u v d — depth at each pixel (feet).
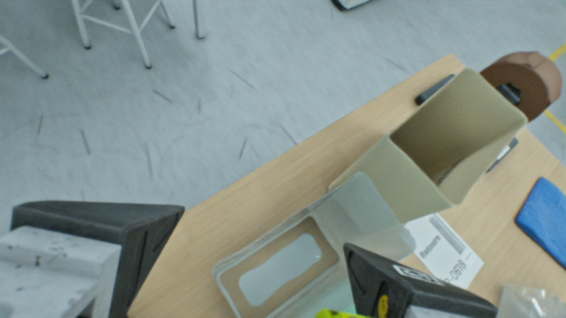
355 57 5.666
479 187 1.544
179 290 1.057
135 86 4.400
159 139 4.150
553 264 1.451
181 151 4.149
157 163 4.007
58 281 0.195
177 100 4.459
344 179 1.156
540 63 1.274
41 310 0.170
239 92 4.761
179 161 4.085
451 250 1.357
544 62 1.282
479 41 6.760
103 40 4.598
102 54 4.495
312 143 1.429
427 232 1.367
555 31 7.672
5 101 3.897
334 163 1.410
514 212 1.528
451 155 1.329
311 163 1.383
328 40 5.692
